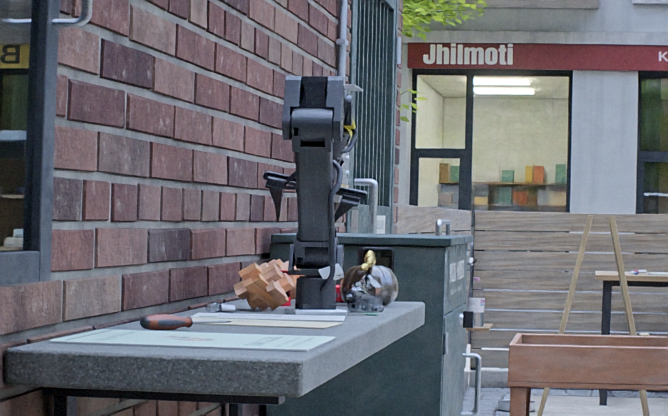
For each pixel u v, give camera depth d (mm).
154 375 1791
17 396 1873
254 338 2013
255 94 3155
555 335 6410
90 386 1803
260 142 3215
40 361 1811
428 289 3211
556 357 5837
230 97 2945
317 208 2533
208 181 2785
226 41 2910
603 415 7702
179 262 2624
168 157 2521
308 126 2453
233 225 3012
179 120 2581
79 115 2078
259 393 1774
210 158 2799
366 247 2966
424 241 3204
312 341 1982
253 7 3108
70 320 2069
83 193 2112
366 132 4825
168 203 2531
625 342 6369
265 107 3253
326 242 2560
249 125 3126
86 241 2122
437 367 3207
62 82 2003
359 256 2963
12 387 1863
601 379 5812
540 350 5845
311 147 2471
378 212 4976
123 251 2290
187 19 2627
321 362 1889
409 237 3210
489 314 8957
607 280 8120
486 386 8943
